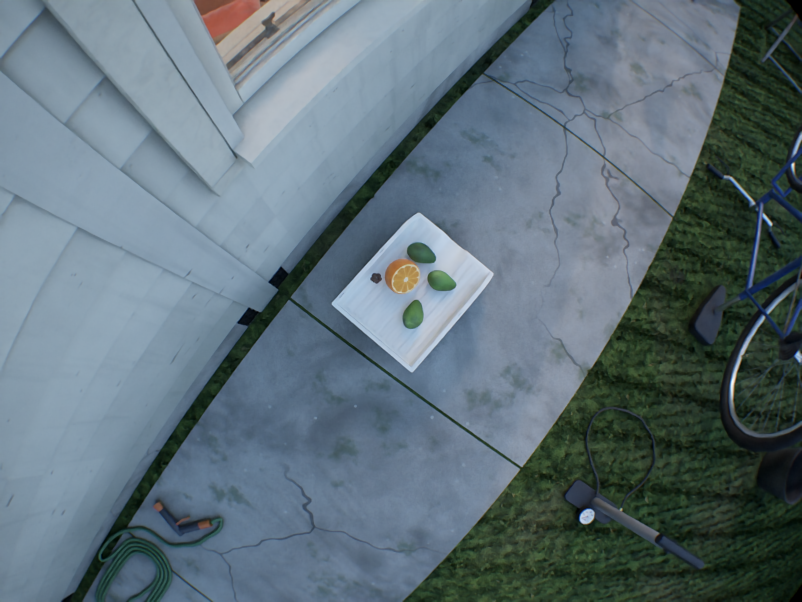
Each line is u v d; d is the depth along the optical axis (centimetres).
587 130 167.3
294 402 152.7
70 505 98.4
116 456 114.4
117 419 102.3
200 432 150.9
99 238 60.0
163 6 38.2
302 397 153.0
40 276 50.6
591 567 143.5
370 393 153.3
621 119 168.5
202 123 61.9
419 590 143.3
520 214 161.9
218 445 150.4
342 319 156.6
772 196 138.6
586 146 166.2
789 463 124.1
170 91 50.6
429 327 133.1
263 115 75.9
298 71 76.9
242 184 90.9
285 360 154.7
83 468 97.1
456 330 156.2
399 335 132.8
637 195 163.6
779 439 76.5
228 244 103.9
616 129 167.7
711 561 141.2
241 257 113.4
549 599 141.8
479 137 166.1
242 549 144.8
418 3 80.7
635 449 150.2
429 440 151.1
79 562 126.4
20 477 67.7
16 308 48.5
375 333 132.9
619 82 171.5
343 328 156.2
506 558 144.9
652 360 154.9
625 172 164.9
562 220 161.7
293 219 128.0
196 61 50.8
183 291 96.4
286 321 156.5
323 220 152.5
